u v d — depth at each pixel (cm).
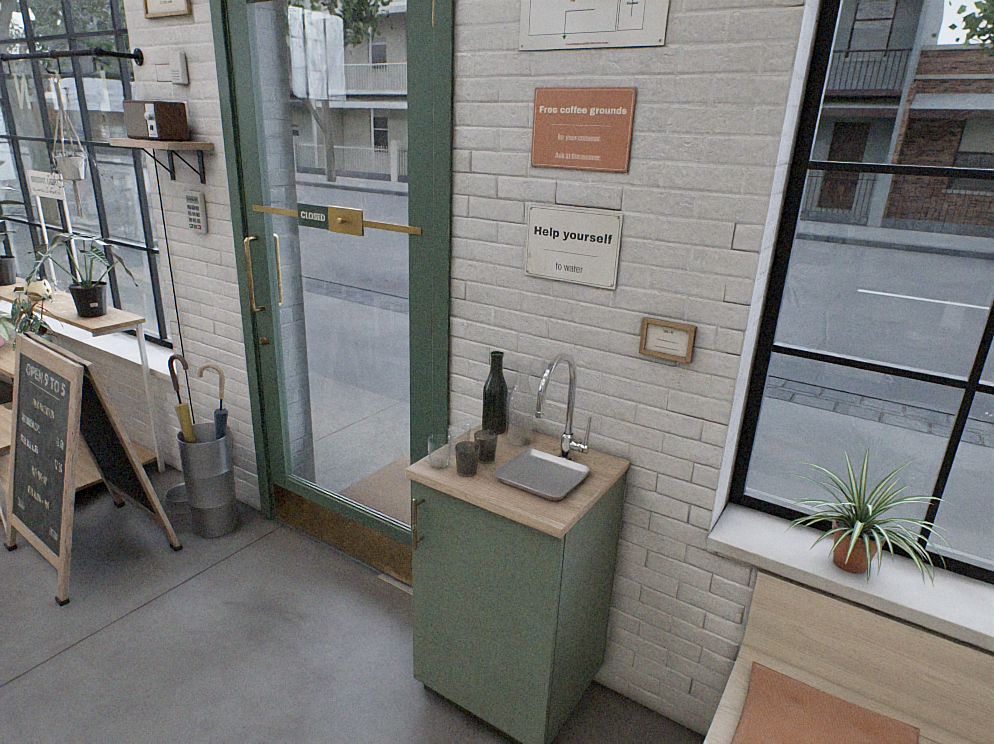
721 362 171.7
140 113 254.8
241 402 302.6
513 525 170.5
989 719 157.1
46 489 258.5
